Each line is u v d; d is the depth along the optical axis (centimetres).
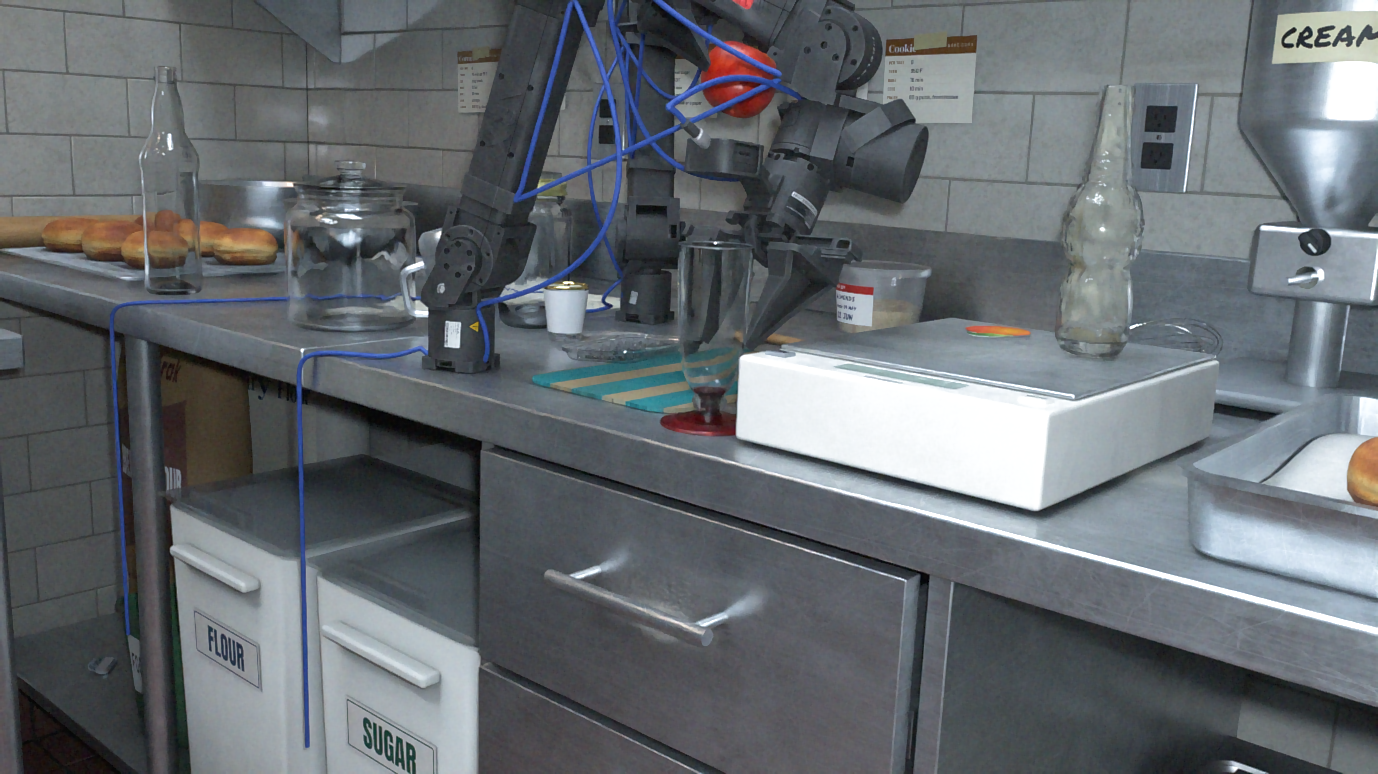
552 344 128.6
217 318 136.7
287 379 122.5
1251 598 62.2
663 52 143.5
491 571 104.1
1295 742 130.5
